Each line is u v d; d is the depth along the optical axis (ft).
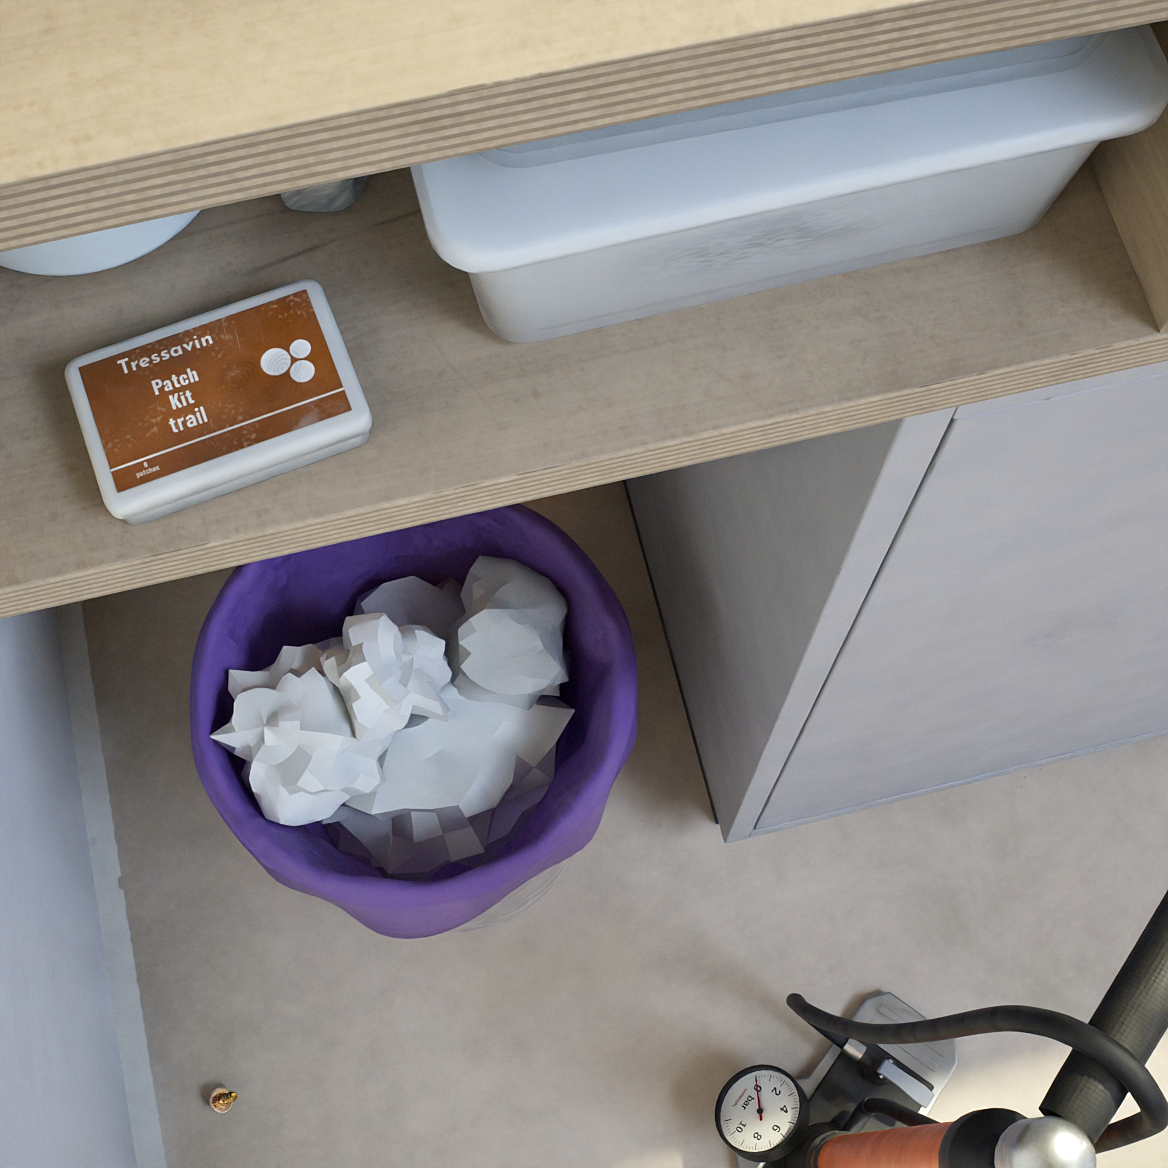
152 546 1.579
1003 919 4.123
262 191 1.074
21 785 3.695
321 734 3.083
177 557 1.591
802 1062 4.000
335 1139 3.929
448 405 1.633
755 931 4.109
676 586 3.827
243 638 3.347
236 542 1.592
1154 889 4.151
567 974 4.069
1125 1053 1.981
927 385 1.646
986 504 2.086
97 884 4.135
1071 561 2.430
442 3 1.048
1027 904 4.137
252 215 1.707
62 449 1.613
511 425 1.626
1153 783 4.247
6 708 3.716
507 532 3.384
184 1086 3.967
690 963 4.081
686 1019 4.034
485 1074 3.985
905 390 1.644
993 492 2.049
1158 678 3.431
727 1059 4.001
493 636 3.267
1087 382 1.772
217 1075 3.977
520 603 3.307
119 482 1.529
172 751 4.256
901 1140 2.680
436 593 3.527
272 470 1.585
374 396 1.635
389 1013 4.033
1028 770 4.257
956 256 1.697
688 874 4.157
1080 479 2.084
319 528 1.609
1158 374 1.815
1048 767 4.260
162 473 1.532
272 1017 4.026
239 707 3.161
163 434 1.546
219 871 4.149
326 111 1.019
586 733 3.701
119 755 4.250
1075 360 1.673
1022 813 4.217
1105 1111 1.996
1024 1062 4.003
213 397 1.560
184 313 1.666
